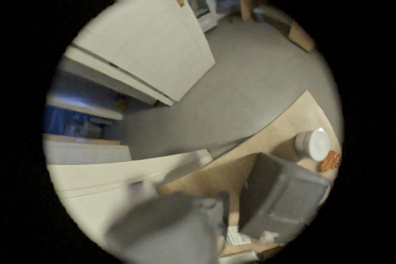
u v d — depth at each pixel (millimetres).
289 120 153
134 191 239
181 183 255
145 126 1714
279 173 69
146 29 448
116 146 1674
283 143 156
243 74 1025
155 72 837
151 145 1567
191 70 1095
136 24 369
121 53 486
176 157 543
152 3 277
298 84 669
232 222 170
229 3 746
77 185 100
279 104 798
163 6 335
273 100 835
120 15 241
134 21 340
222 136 1066
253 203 92
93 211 101
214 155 1076
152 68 782
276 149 162
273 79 838
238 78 1052
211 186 216
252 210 82
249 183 152
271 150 167
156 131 1550
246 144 196
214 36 1315
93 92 1652
